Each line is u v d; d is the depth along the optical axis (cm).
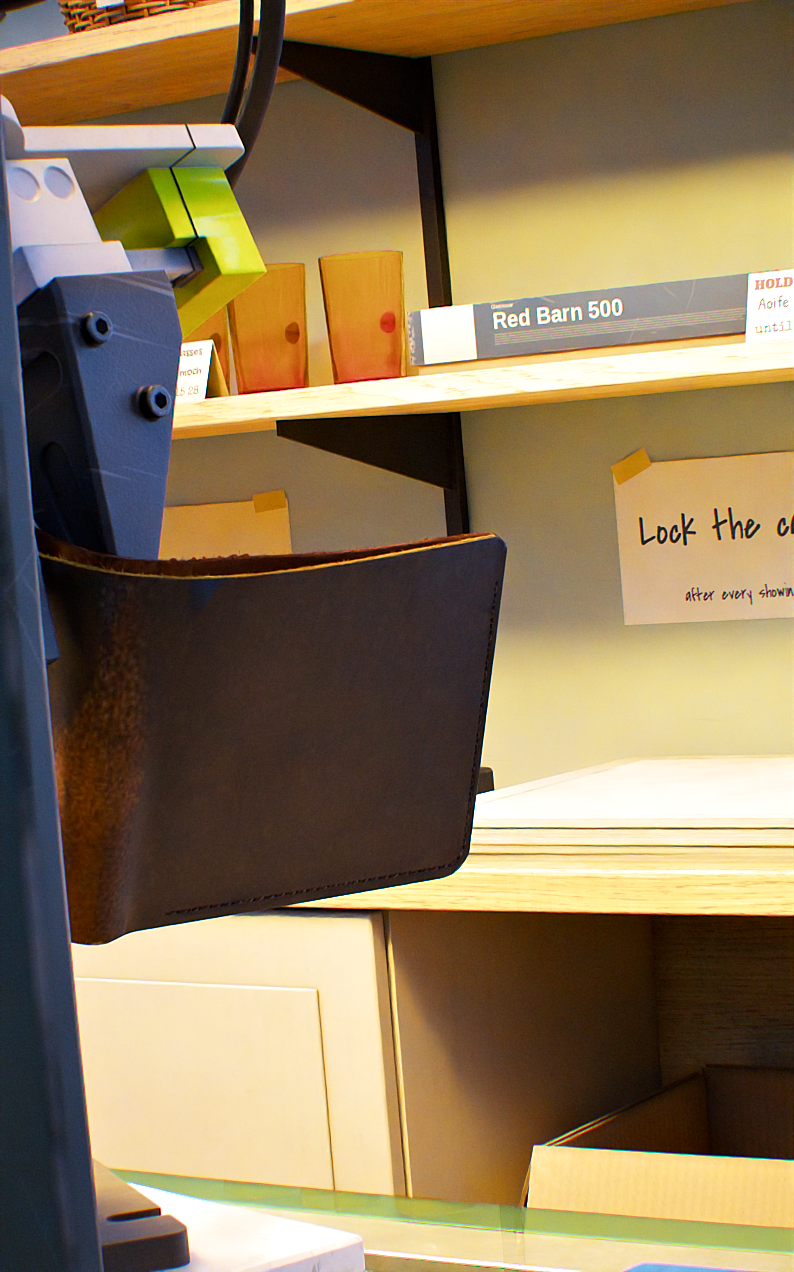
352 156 241.7
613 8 216.1
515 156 232.5
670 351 192.4
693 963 229.2
